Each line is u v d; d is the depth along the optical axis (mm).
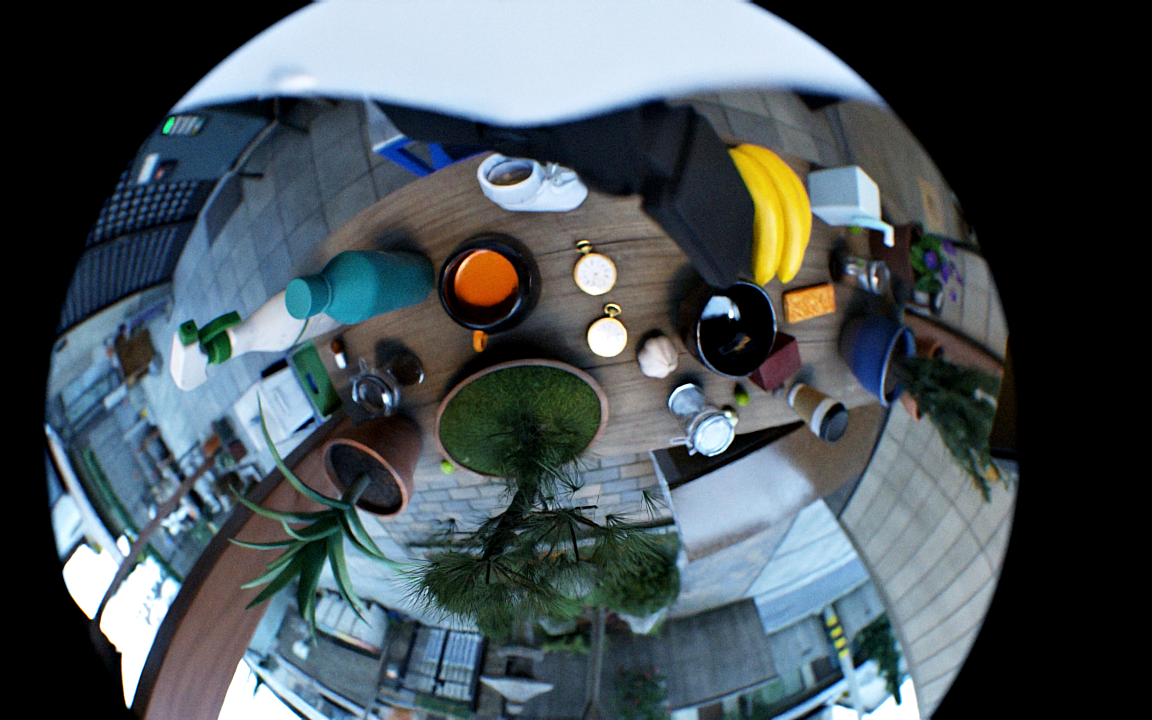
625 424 384
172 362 82
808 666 3647
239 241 685
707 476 800
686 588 2154
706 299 207
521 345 333
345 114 412
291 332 210
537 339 328
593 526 155
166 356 1072
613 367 339
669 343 281
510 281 279
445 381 368
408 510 1714
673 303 283
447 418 347
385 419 369
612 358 332
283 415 836
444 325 324
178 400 1414
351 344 341
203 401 1372
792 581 2315
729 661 1920
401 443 353
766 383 271
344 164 586
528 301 255
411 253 247
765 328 224
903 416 473
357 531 285
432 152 496
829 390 300
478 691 2343
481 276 277
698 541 1004
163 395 1405
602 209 231
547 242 260
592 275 270
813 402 261
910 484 422
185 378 99
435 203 234
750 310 237
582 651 2692
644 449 406
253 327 160
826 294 208
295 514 229
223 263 736
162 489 1091
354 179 641
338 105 363
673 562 1621
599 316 304
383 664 2663
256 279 846
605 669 2411
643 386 349
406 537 1917
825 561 2091
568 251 264
